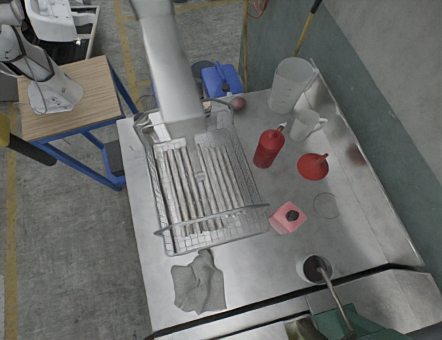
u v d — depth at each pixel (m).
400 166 0.717
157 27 0.241
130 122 0.950
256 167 0.886
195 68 1.933
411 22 0.569
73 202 1.745
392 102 0.683
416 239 0.732
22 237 1.656
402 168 0.712
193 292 0.712
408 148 0.673
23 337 1.448
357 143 0.768
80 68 1.042
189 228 0.782
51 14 0.441
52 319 1.483
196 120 0.212
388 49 0.649
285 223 0.689
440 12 0.504
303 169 0.864
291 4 1.043
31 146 0.472
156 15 0.247
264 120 0.957
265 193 0.852
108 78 1.023
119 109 0.968
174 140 0.923
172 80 0.218
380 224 0.759
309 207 0.836
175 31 0.240
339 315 0.683
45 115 0.957
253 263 0.771
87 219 1.703
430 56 0.549
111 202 1.748
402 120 0.667
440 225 0.641
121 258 1.613
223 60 2.220
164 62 0.225
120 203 1.745
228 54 2.246
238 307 0.797
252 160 0.896
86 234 1.667
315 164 0.838
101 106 0.973
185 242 0.793
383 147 0.762
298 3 0.991
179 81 0.218
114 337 1.452
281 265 0.769
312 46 0.980
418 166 0.658
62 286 1.549
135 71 2.171
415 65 0.589
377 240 0.796
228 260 0.774
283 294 0.811
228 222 0.816
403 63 0.618
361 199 0.821
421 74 0.581
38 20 0.422
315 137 0.932
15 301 1.516
